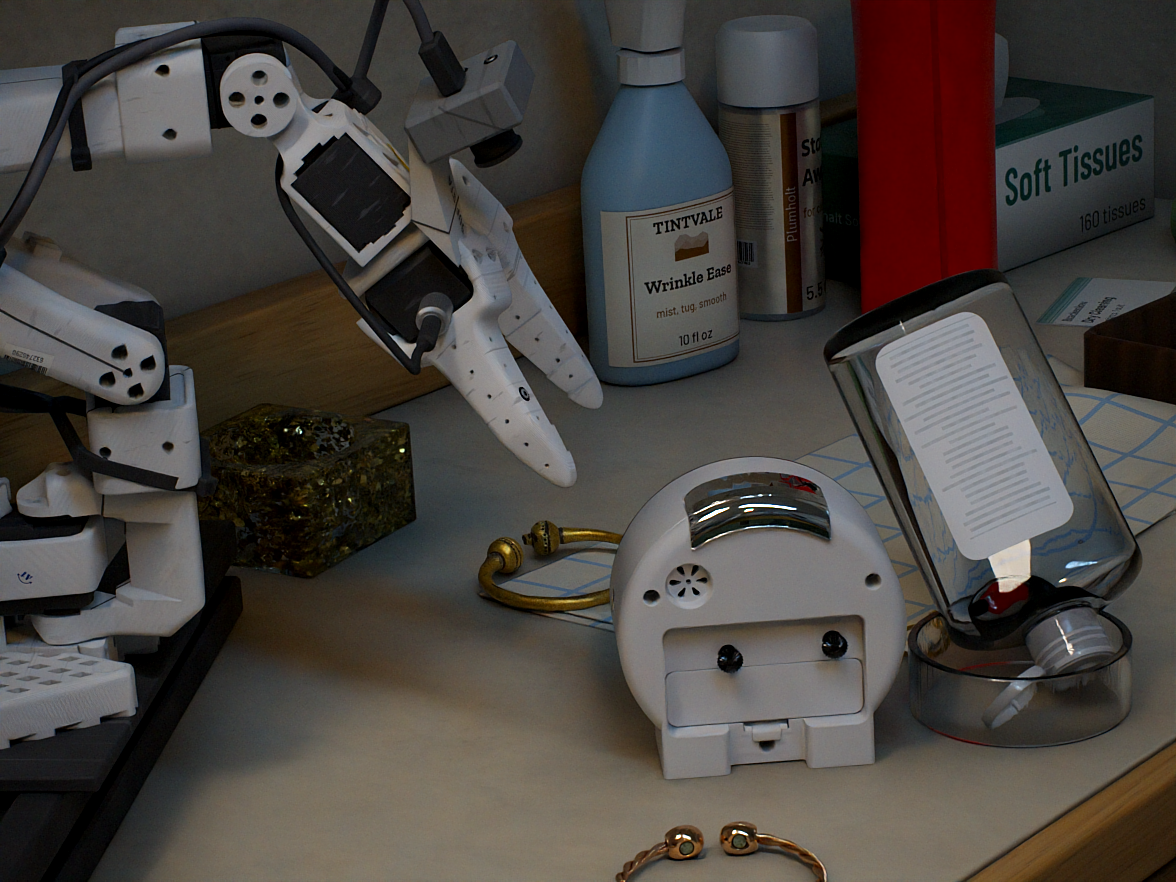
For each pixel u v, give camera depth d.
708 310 1.529
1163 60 1.804
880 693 1.088
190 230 1.433
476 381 1.029
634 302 1.508
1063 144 1.696
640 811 1.070
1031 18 1.854
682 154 1.499
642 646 1.076
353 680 1.194
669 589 1.075
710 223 1.518
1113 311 1.598
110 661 1.059
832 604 1.076
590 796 1.084
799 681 1.092
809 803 1.069
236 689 1.192
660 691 1.082
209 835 1.071
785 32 1.574
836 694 1.094
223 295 1.456
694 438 1.445
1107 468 1.369
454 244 1.016
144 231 1.412
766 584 1.072
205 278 1.446
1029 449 1.144
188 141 1.007
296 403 1.462
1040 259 1.701
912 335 1.173
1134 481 1.350
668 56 1.491
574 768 1.106
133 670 1.057
